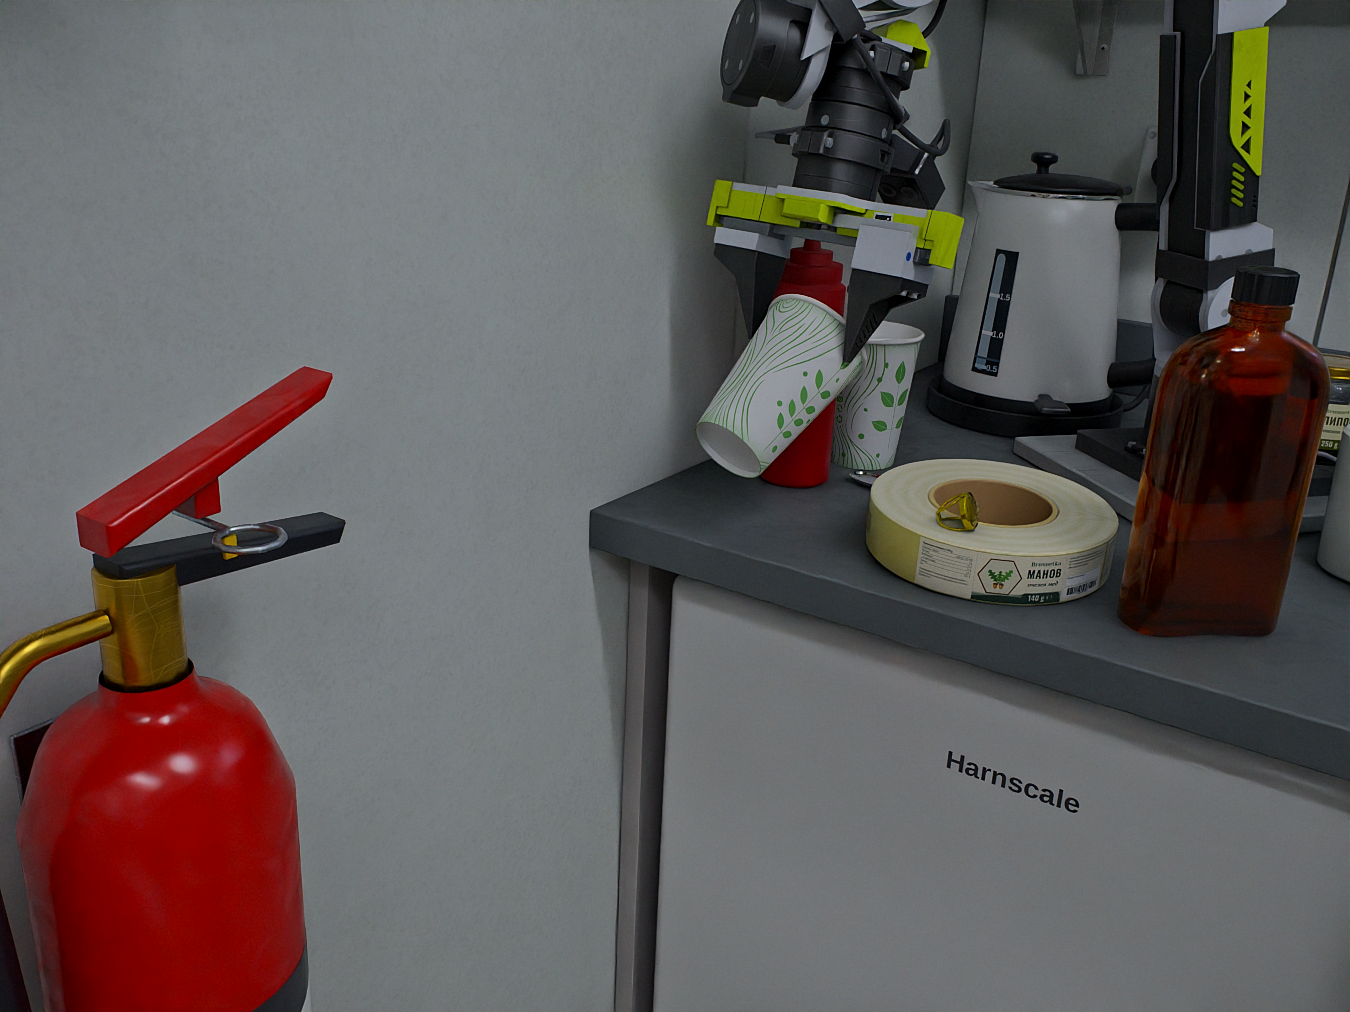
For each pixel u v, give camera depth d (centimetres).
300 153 60.4
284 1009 53.8
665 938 101.3
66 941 48.5
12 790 55.3
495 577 80.7
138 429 56.4
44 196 50.4
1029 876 80.3
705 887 97.2
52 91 49.7
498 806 86.8
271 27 57.4
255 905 50.7
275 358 61.9
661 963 102.4
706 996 100.4
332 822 73.1
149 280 55.2
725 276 96.0
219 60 55.6
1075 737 75.9
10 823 55.6
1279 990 72.7
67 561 55.0
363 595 70.9
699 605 90.1
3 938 46.2
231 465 49.8
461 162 69.6
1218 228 87.2
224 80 56.0
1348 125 110.8
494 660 82.6
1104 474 95.9
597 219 81.1
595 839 99.1
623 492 91.0
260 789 50.5
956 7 120.5
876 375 95.7
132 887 47.2
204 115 55.6
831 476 97.2
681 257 90.3
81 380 53.6
